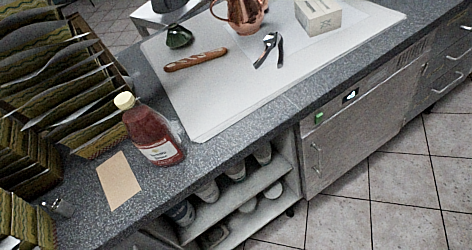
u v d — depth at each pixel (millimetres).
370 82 837
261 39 964
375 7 910
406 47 822
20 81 586
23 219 591
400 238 1226
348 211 1355
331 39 865
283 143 945
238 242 1174
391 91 951
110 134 783
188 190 681
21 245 565
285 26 976
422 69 972
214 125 763
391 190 1364
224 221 1249
